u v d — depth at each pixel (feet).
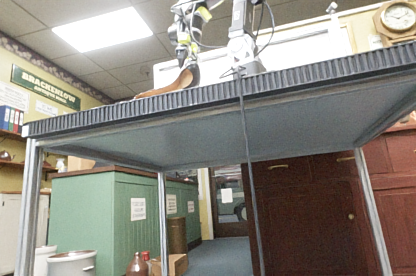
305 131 3.271
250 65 2.259
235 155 4.521
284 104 1.978
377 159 4.625
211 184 16.139
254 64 2.247
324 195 4.722
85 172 7.203
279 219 4.802
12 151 11.031
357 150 4.181
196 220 13.417
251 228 4.877
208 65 5.470
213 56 5.441
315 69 1.774
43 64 13.294
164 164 4.825
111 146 3.198
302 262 4.550
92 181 7.157
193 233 12.674
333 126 3.146
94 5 10.392
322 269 4.464
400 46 1.652
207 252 11.101
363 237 4.408
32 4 10.095
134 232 7.627
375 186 4.537
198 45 2.807
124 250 7.025
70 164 7.455
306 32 4.914
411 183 4.416
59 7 10.347
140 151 3.600
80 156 3.152
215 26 12.213
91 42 12.533
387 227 4.361
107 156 3.549
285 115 2.572
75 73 15.217
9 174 10.762
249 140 3.496
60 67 14.408
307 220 4.683
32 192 2.420
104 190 7.003
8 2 9.910
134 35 12.292
